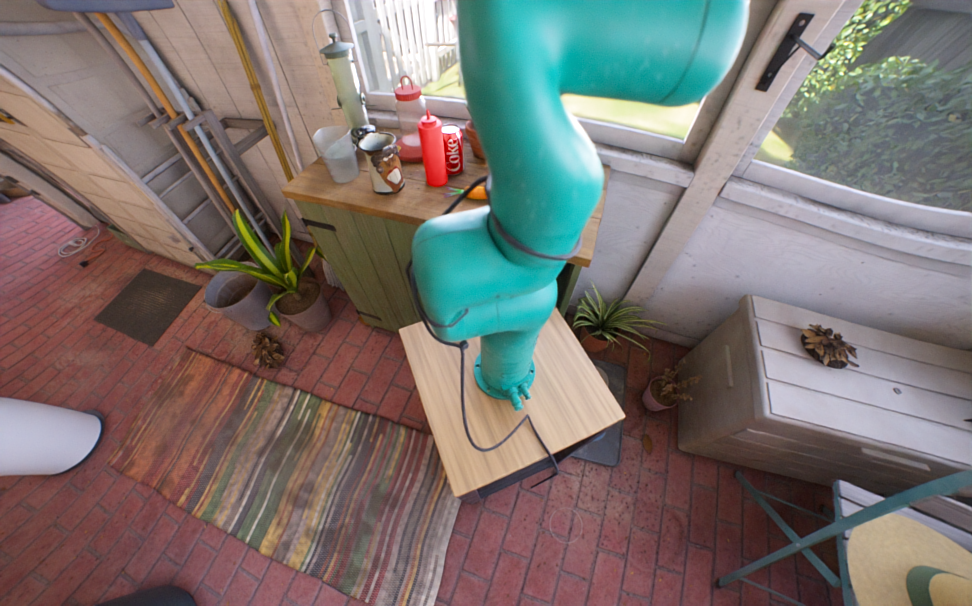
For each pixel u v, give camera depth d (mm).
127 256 1845
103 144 936
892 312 889
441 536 1038
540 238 239
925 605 549
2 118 962
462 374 423
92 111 929
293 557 987
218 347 1455
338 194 805
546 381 640
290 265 1272
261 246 1207
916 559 600
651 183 892
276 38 873
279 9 794
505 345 465
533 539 1038
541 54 149
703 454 1133
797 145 711
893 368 807
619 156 845
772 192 774
